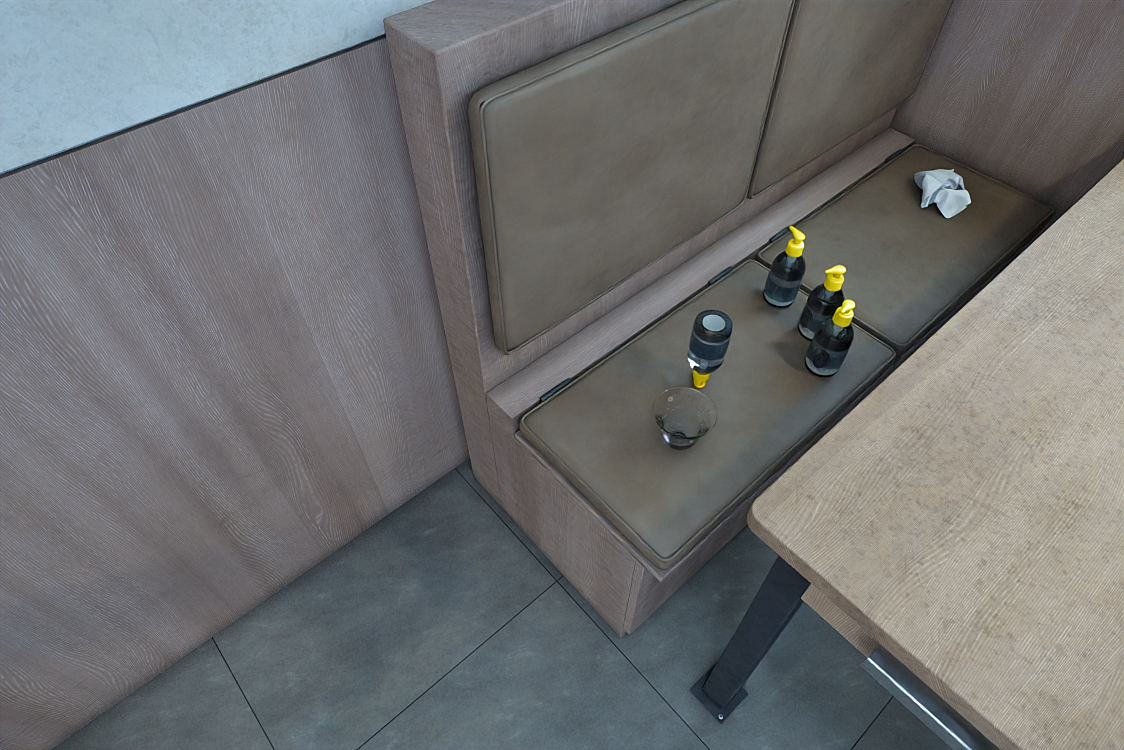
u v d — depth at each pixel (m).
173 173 0.804
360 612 1.428
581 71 0.866
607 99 0.919
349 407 1.259
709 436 1.168
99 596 1.123
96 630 1.164
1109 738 0.622
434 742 1.277
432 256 1.083
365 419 1.310
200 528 1.186
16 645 1.067
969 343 0.919
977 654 0.668
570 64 0.851
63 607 1.085
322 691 1.332
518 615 1.424
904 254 1.462
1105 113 1.428
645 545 1.056
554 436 1.175
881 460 0.805
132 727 1.292
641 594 1.194
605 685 1.339
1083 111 1.455
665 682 1.343
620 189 1.063
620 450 1.154
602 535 1.159
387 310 1.175
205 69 0.761
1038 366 0.894
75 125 0.710
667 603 1.440
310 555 1.457
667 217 1.204
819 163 1.616
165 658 1.335
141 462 1.020
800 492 0.778
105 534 1.055
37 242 0.751
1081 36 1.392
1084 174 1.514
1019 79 1.514
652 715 1.306
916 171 1.641
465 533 1.538
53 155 0.720
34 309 0.791
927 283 1.402
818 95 1.307
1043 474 0.793
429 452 1.529
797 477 0.790
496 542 1.525
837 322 1.166
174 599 1.250
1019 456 0.808
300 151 0.895
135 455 1.005
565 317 1.197
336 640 1.392
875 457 0.807
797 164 1.439
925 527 0.752
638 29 0.899
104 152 0.743
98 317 0.846
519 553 1.509
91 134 0.725
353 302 1.113
